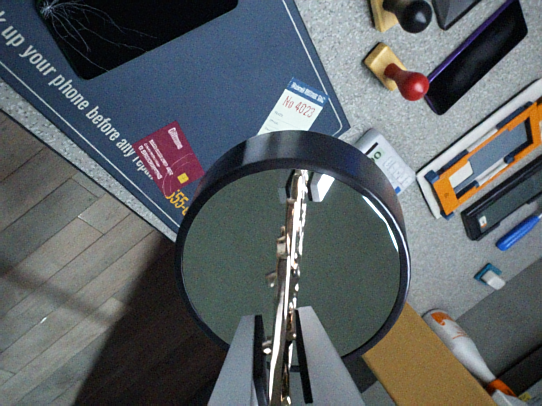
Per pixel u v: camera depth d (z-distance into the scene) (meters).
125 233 1.849
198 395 2.675
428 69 0.689
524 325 2.168
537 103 0.821
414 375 0.915
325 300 0.212
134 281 2.008
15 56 0.458
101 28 0.465
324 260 0.206
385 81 0.644
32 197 1.610
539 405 1.910
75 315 1.978
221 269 0.212
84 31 0.461
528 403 1.924
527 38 0.738
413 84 0.592
